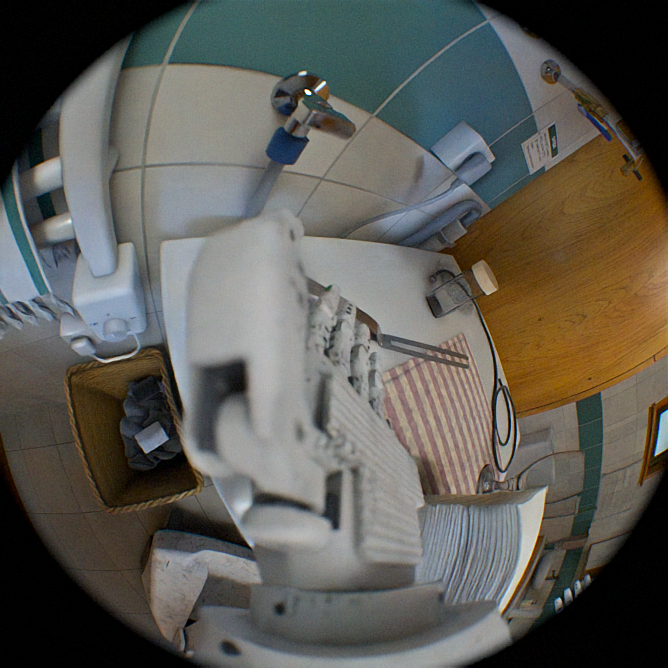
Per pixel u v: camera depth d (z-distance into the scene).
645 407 0.339
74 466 0.386
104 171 0.067
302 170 0.221
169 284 0.161
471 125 0.185
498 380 0.426
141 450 0.475
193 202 0.197
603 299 0.257
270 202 0.252
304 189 0.252
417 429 0.241
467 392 0.325
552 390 0.388
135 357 0.409
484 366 0.405
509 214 0.407
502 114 0.156
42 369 0.234
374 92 0.136
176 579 0.253
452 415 0.285
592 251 0.258
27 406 0.267
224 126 0.131
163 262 0.163
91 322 0.144
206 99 0.097
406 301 0.323
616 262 0.207
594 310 0.282
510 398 0.438
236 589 0.361
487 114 0.161
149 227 0.191
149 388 0.495
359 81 0.122
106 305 0.141
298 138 0.141
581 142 0.158
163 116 0.090
